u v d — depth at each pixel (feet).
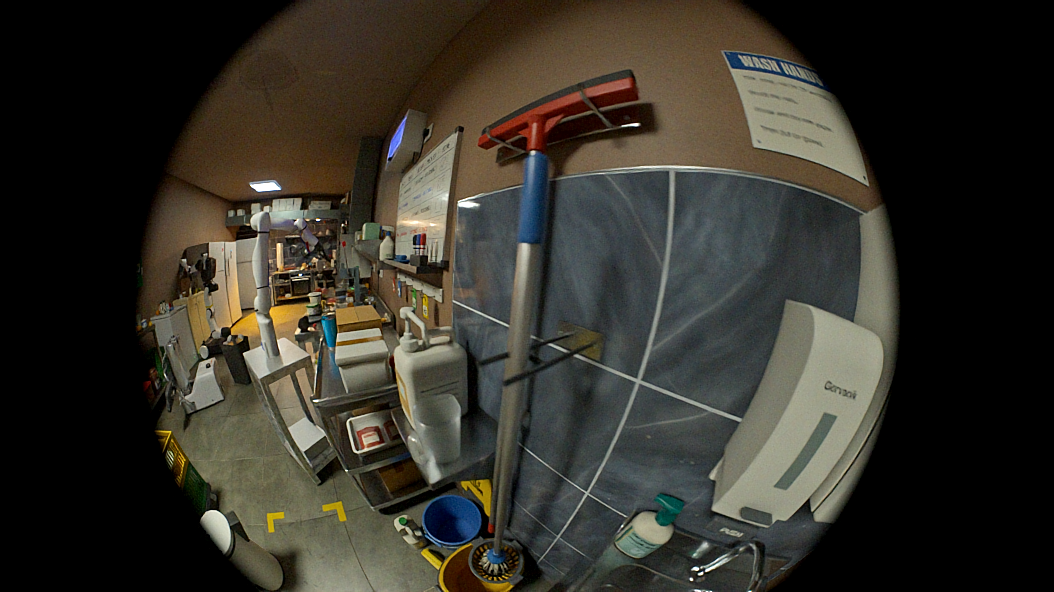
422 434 1.665
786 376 0.312
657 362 0.860
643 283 0.884
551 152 1.173
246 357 1.880
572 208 1.102
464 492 3.016
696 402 0.719
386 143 5.884
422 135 2.577
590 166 1.009
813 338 0.211
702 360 0.706
